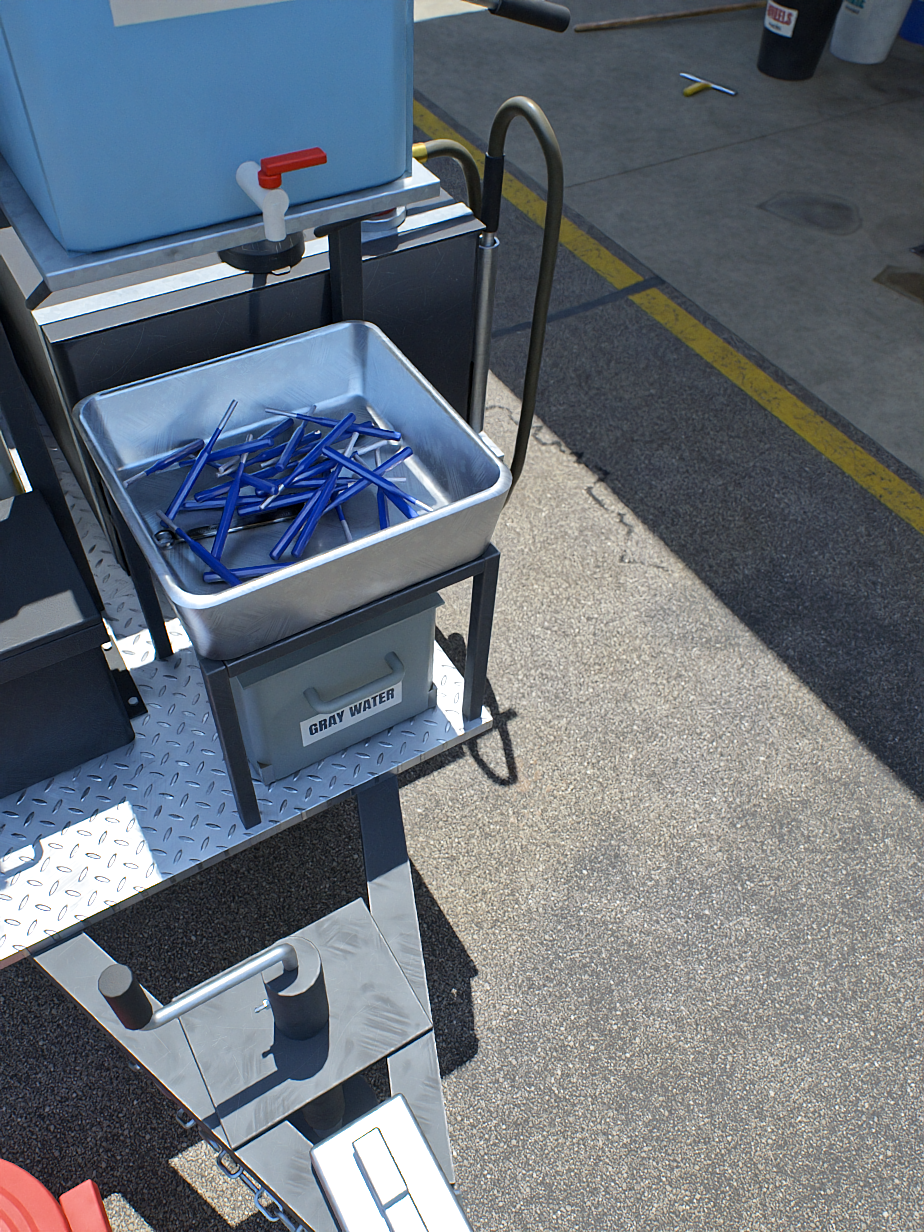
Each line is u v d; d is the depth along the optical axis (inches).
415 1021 38.78
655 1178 52.56
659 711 72.54
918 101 148.43
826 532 85.92
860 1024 58.35
